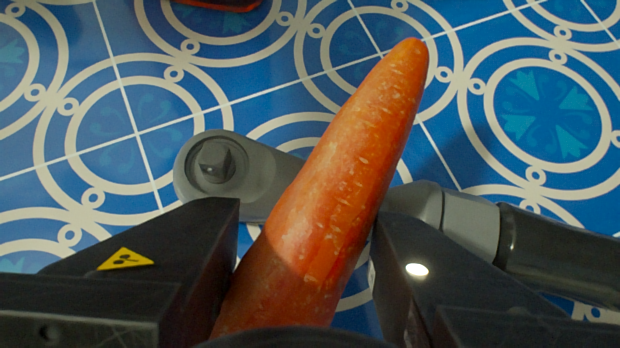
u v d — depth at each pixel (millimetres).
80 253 101
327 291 131
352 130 140
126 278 91
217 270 116
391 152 142
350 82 238
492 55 251
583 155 230
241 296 128
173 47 240
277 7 255
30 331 67
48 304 69
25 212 200
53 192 204
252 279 129
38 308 67
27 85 225
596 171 227
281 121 226
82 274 91
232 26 248
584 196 221
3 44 234
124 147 215
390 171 144
